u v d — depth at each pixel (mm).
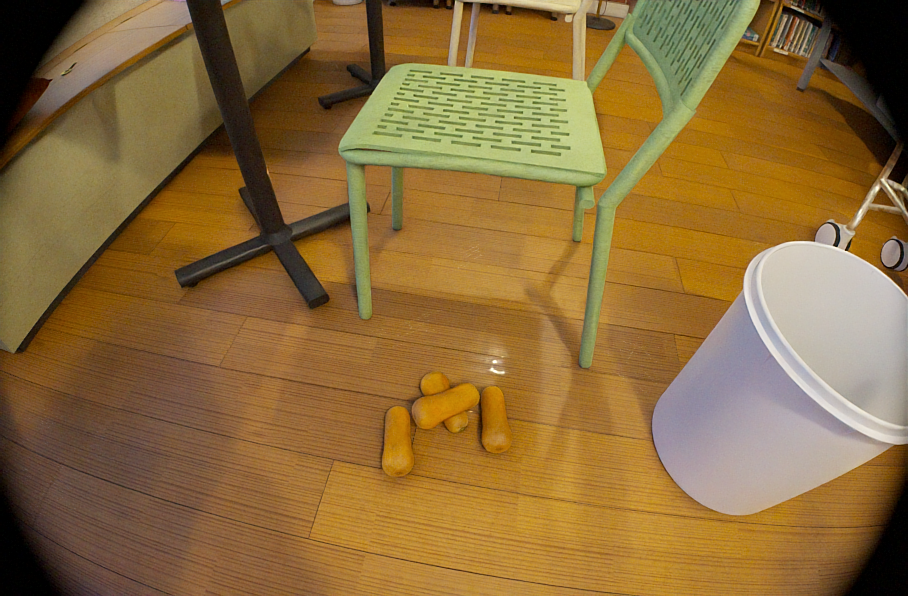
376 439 808
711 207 1342
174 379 867
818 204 1411
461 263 1122
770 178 1494
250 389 863
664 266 1147
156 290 1022
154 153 1181
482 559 683
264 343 937
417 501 740
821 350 711
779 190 1445
